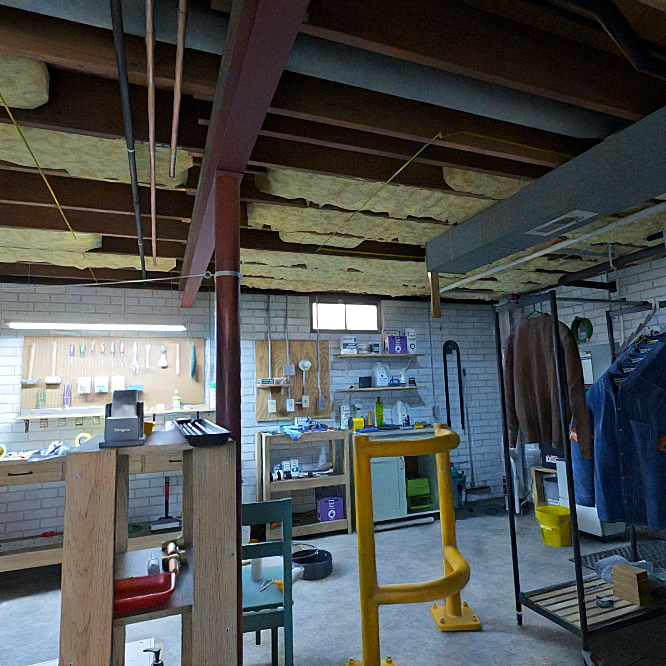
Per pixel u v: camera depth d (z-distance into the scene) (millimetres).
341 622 2564
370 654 2008
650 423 2282
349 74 1527
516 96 1734
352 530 4240
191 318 4300
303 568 3157
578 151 2224
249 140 1496
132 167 1961
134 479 3950
